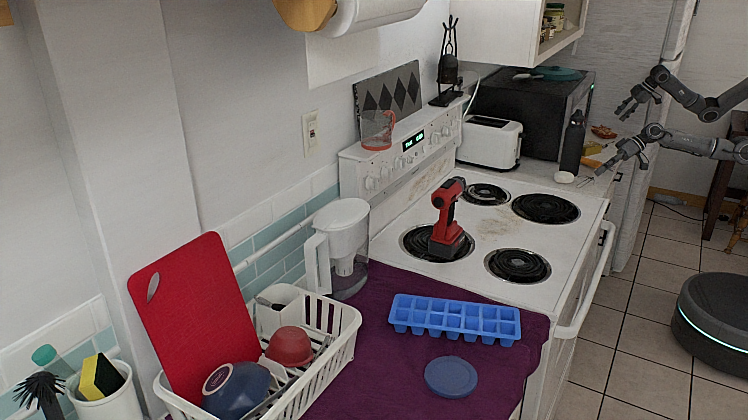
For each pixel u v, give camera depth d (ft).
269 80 3.839
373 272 4.791
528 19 5.831
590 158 7.303
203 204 3.553
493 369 3.701
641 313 8.940
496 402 3.428
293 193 4.345
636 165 8.772
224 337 3.463
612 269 9.905
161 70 2.845
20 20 2.349
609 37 8.208
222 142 3.575
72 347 2.912
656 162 12.571
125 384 2.798
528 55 5.982
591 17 8.228
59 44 2.359
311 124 4.368
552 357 4.752
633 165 8.765
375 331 4.068
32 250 2.627
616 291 9.503
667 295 9.390
